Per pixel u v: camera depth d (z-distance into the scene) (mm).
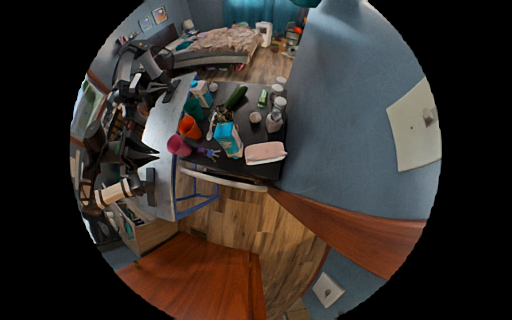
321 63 211
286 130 572
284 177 454
